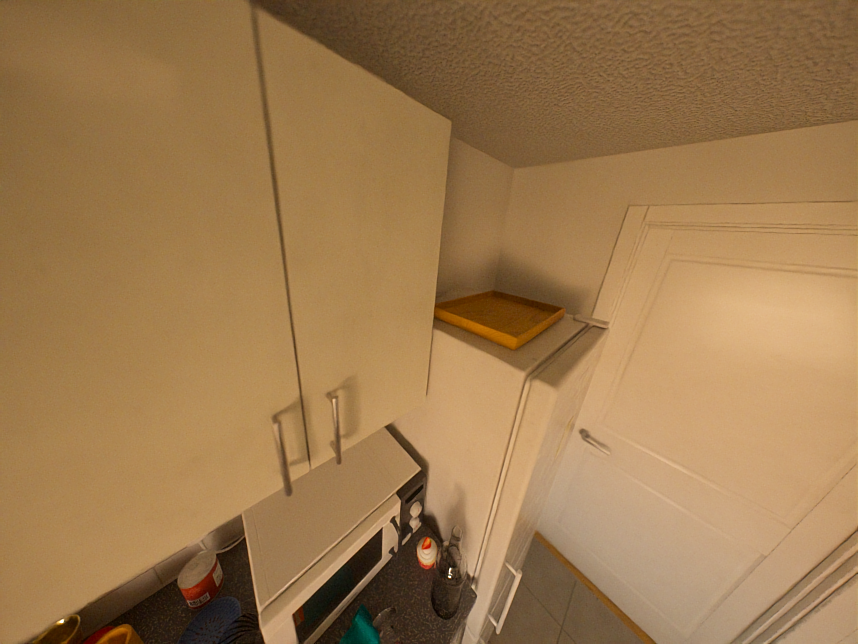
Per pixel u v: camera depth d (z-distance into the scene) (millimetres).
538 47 447
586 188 1017
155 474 306
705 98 553
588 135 786
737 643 934
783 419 778
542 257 1201
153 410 286
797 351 737
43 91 186
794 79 473
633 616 1222
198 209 263
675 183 827
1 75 174
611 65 476
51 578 268
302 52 284
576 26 397
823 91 500
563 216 1100
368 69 548
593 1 355
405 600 651
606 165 956
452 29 423
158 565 620
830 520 744
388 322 506
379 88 356
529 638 1152
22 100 181
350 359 466
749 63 444
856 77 456
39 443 234
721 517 922
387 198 418
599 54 451
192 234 265
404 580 688
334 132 332
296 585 491
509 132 812
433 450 748
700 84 509
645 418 1047
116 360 253
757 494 846
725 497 905
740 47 412
